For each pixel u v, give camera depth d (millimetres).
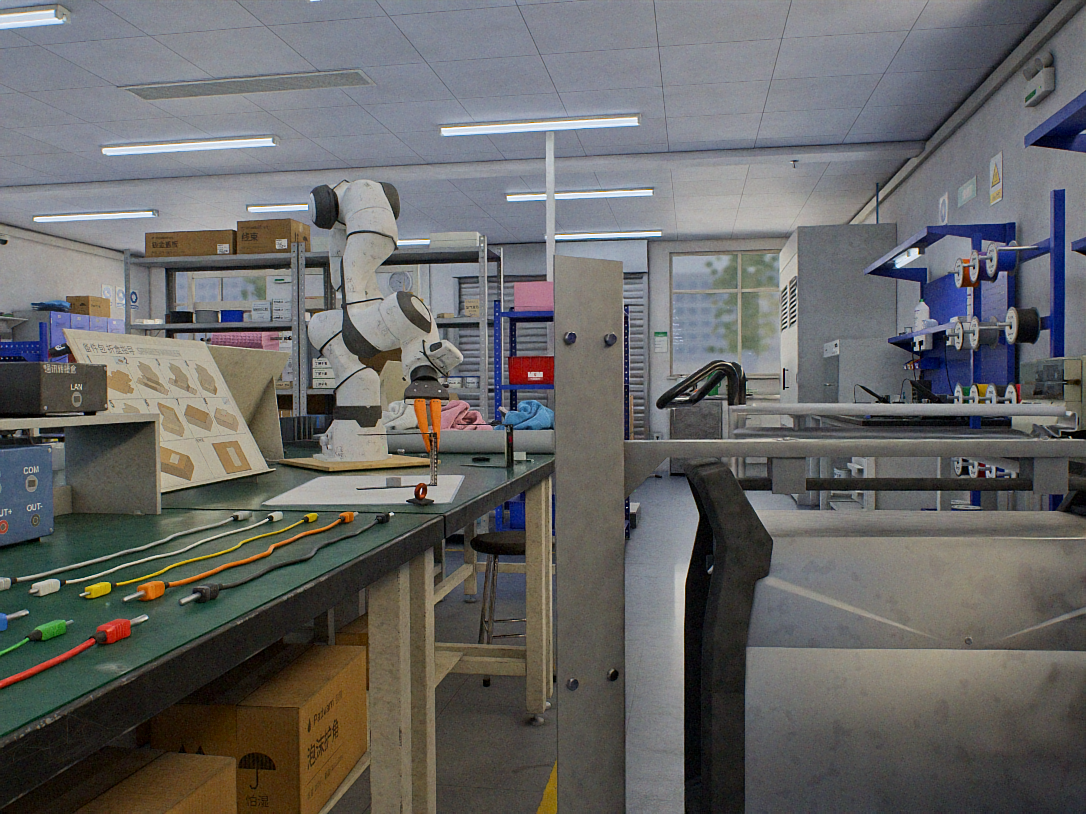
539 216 8885
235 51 4492
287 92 5122
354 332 1910
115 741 1550
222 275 6512
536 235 9988
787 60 4668
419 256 5819
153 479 1409
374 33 4281
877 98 5290
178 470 1620
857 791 1103
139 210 8408
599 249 10338
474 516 1590
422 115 5577
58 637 707
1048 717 1082
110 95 5140
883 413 2160
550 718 2647
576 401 1161
